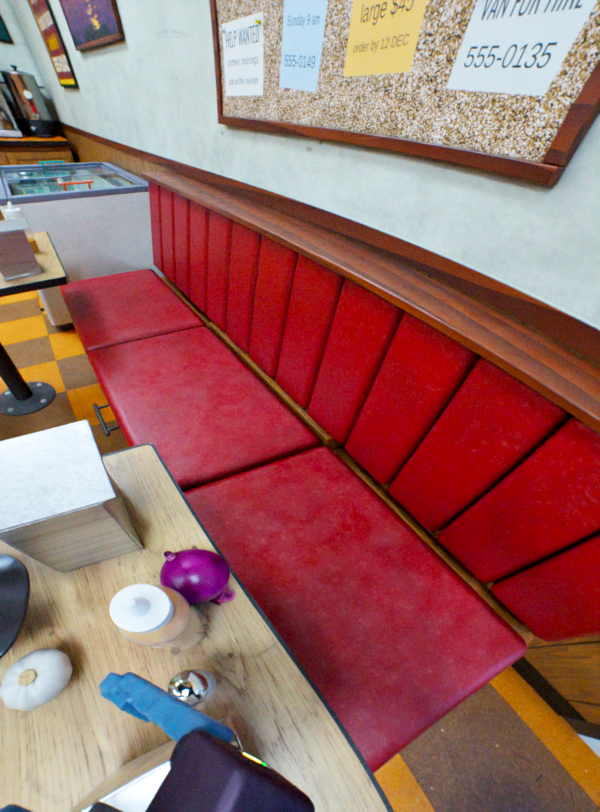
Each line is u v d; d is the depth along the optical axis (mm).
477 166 486
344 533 805
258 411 1068
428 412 687
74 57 1918
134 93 1427
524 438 539
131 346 1262
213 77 928
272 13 661
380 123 581
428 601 696
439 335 600
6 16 2703
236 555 751
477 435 609
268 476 906
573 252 461
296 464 939
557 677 818
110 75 1570
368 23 521
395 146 574
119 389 1098
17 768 303
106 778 279
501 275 565
